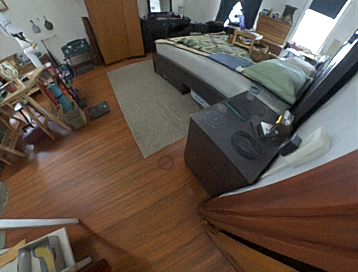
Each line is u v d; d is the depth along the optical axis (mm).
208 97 1162
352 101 171
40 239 406
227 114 570
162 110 1434
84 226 685
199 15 2532
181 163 1059
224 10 2145
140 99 1558
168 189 922
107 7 1423
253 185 422
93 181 916
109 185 910
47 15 1167
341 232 55
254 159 427
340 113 200
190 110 1443
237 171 415
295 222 110
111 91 1700
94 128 1267
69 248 464
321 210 80
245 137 487
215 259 602
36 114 1440
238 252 269
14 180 782
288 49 1721
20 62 1240
